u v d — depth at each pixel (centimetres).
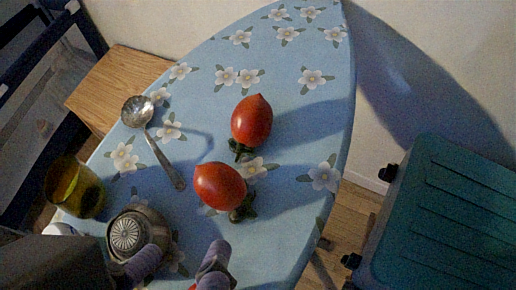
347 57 49.4
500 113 58.4
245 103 38.4
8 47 131.8
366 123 94.3
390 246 51.4
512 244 45.3
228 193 33.7
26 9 131.4
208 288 11.0
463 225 50.5
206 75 51.0
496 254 45.5
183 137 44.9
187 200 39.6
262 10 58.9
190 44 108.5
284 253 34.6
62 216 40.1
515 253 44.6
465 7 45.1
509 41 43.8
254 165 41.2
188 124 46.1
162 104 48.9
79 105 117.3
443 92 66.3
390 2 55.4
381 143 98.6
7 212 113.2
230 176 34.3
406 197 55.9
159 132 46.0
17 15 128.2
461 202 53.0
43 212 140.3
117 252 32.2
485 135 67.2
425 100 72.2
